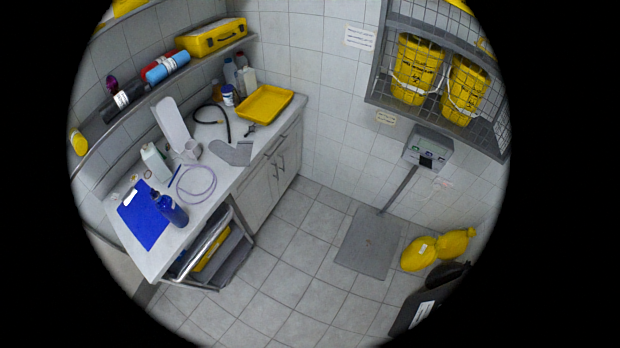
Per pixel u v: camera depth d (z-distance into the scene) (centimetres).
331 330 91.8
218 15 104.5
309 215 160.3
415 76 59.8
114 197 71.6
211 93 125.5
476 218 98.7
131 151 83.8
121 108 56.8
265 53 117.8
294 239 146.1
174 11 77.6
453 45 41.5
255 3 95.9
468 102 51.3
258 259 134.8
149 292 95.2
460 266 80.8
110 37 52.5
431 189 113.4
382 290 109.5
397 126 101.9
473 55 37.4
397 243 128.4
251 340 86.5
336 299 109.9
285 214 161.7
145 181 79.9
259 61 124.6
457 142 83.2
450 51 60.4
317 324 96.6
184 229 65.1
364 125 114.5
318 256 135.3
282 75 122.9
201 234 79.1
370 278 118.3
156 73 66.1
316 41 95.7
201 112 115.0
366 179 143.9
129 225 62.6
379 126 109.0
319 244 142.2
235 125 105.2
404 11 62.4
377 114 104.6
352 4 73.1
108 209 66.4
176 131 85.7
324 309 105.1
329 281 120.6
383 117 103.6
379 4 66.6
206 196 75.8
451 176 97.4
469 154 81.3
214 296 111.0
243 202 103.3
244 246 128.6
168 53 78.0
